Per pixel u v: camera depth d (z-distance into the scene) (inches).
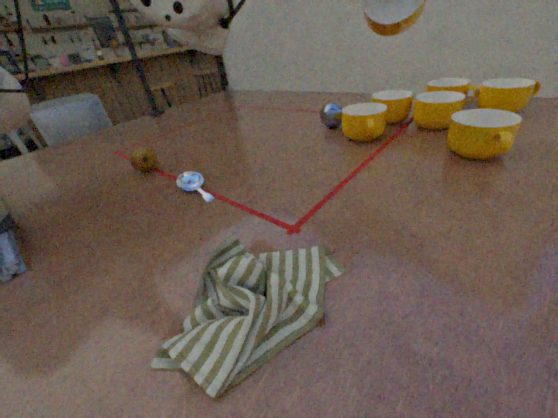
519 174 17.79
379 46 37.45
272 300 10.50
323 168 22.44
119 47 203.49
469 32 30.71
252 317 9.74
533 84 24.62
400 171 20.27
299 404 8.68
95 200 23.32
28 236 19.81
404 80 37.43
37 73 100.80
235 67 57.88
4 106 21.21
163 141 35.29
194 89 159.84
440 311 10.64
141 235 17.91
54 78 111.96
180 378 9.87
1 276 15.60
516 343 9.30
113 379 10.18
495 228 14.00
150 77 139.78
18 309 13.85
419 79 36.25
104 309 13.07
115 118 133.16
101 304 13.36
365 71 40.46
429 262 12.74
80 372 10.58
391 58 37.14
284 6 43.78
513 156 19.83
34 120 77.43
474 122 21.68
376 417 8.13
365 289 11.98
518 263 12.01
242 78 58.18
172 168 27.02
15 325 13.00
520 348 9.16
